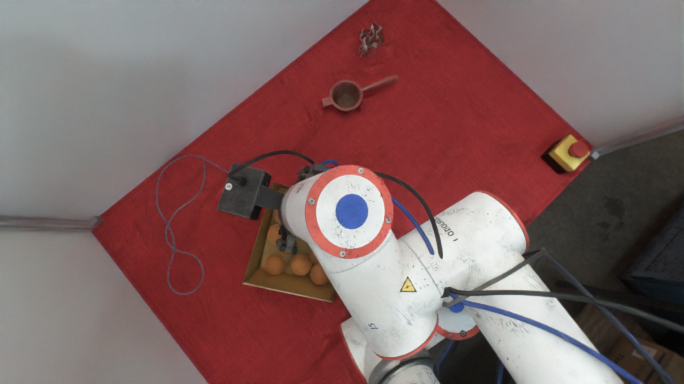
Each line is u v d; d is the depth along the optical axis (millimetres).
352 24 824
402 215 736
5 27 342
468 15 790
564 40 644
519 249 272
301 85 790
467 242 263
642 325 1410
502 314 243
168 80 560
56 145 500
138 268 704
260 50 677
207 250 714
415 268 260
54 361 442
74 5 371
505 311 243
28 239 559
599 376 225
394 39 818
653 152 1558
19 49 366
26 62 381
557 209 1498
